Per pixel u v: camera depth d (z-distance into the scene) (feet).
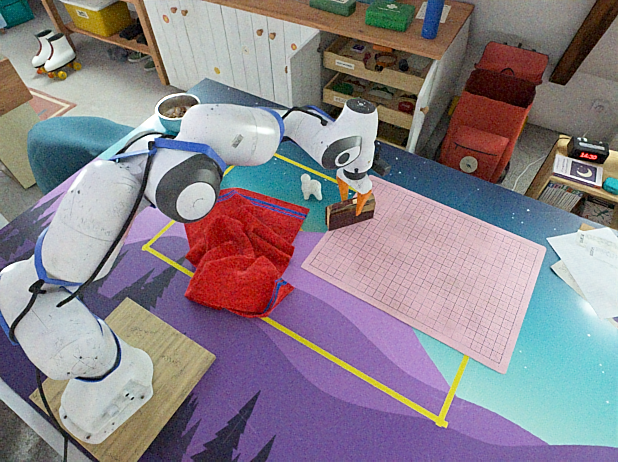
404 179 4.449
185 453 2.817
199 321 3.436
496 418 2.934
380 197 4.277
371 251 3.852
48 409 2.635
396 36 6.092
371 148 3.163
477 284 3.617
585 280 3.615
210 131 2.118
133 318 3.394
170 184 1.958
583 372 3.128
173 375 3.097
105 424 2.851
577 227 4.013
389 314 3.457
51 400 2.986
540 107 8.373
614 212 5.999
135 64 10.390
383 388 3.078
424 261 3.775
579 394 3.027
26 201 7.469
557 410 2.960
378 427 2.909
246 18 7.013
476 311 3.455
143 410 2.940
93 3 9.454
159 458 2.798
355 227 4.033
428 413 2.963
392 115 7.075
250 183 4.437
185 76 8.970
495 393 3.043
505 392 3.046
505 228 4.015
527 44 7.360
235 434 2.891
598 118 7.947
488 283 3.622
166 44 8.516
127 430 2.857
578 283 3.603
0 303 2.133
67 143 5.966
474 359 3.207
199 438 2.876
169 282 3.675
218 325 3.412
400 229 4.011
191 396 3.056
